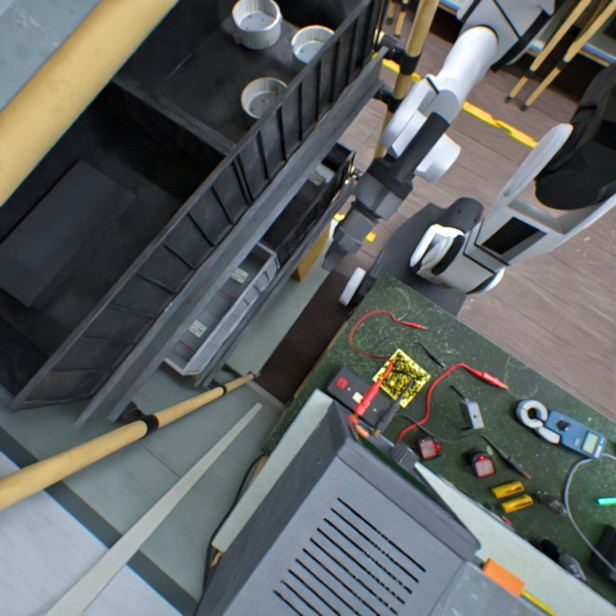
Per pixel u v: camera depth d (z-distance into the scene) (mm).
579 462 640
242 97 471
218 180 369
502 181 1528
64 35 103
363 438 261
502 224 628
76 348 330
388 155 454
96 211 440
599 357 1385
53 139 124
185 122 366
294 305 1297
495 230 646
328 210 876
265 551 212
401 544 202
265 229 515
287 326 1285
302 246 852
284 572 203
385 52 511
